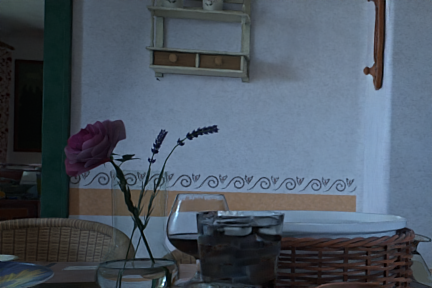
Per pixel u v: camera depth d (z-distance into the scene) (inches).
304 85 96.43
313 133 96.87
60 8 89.02
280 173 96.11
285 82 95.89
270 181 95.87
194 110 93.57
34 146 212.83
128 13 91.53
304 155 96.70
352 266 25.09
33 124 212.58
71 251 59.30
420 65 66.23
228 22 94.13
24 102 211.88
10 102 211.53
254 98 95.11
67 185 89.89
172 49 87.96
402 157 66.14
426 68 66.36
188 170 93.63
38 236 59.08
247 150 95.12
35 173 154.07
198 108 93.66
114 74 91.40
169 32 92.63
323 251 24.30
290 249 24.38
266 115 95.50
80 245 59.32
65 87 89.19
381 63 68.18
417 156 66.43
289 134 96.20
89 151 27.68
